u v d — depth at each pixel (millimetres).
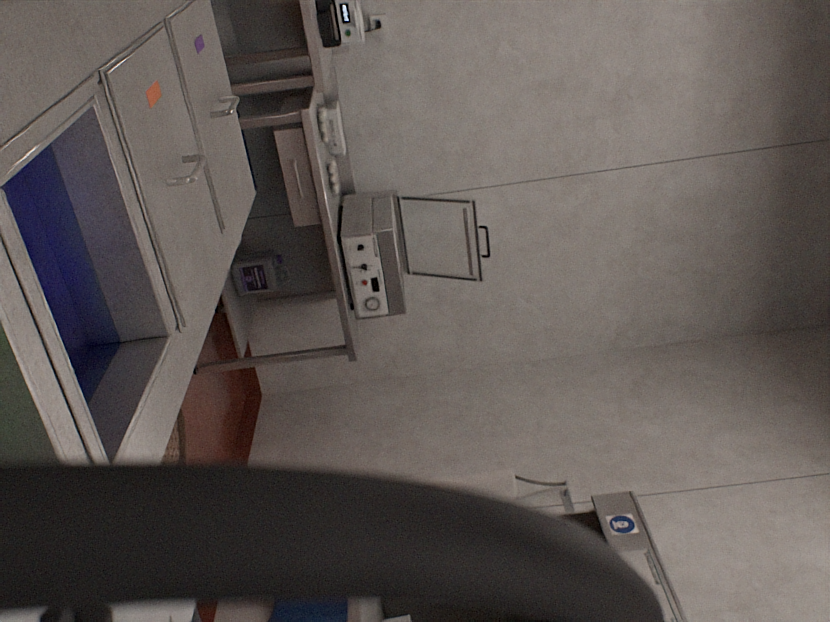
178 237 1048
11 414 646
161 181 1010
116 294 945
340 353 4028
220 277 1262
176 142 1098
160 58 1079
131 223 905
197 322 1109
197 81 1255
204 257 1156
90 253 920
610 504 2777
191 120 1214
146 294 947
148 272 934
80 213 897
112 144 875
